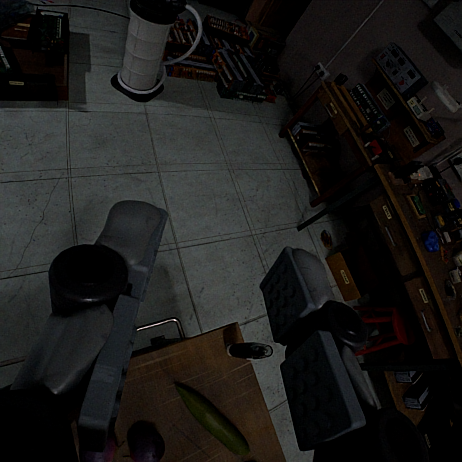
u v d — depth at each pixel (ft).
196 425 1.272
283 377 0.184
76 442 0.989
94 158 4.439
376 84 5.945
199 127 5.995
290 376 0.174
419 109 4.754
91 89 4.984
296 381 0.169
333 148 7.144
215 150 5.926
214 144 5.990
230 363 1.515
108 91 5.176
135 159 4.848
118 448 1.015
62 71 4.666
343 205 7.431
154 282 4.115
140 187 4.669
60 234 3.673
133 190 4.578
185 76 6.448
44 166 3.924
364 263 6.283
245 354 1.302
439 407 4.713
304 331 0.196
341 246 6.647
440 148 5.044
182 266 4.458
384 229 4.185
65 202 3.893
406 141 5.602
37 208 3.632
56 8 5.428
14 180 3.593
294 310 0.197
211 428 1.210
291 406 0.165
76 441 0.991
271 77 7.806
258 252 5.333
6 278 3.066
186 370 1.381
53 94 4.316
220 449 1.266
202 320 4.229
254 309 4.763
